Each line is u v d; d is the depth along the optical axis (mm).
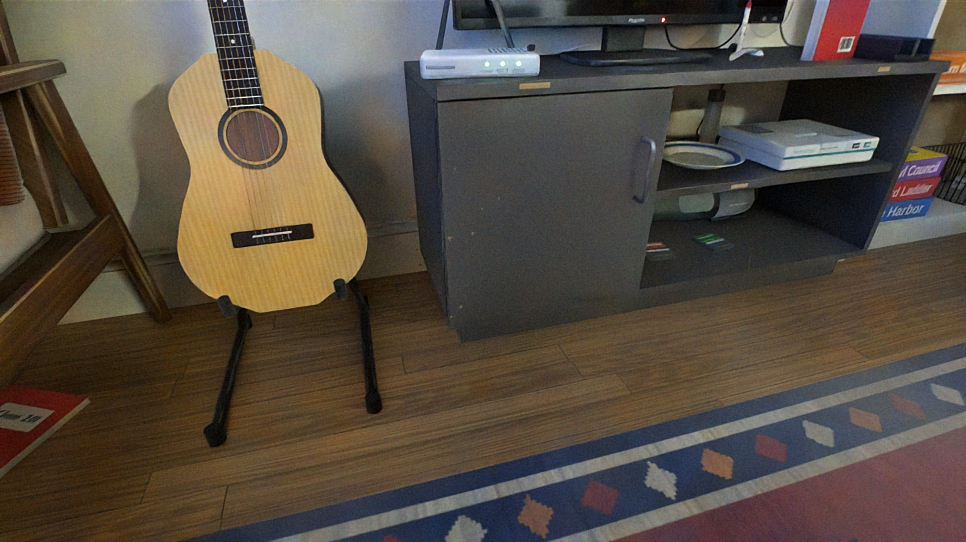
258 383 897
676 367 918
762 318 1053
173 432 794
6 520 655
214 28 738
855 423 781
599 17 892
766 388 864
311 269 882
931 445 738
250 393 874
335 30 957
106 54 873
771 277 1160
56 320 692
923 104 972
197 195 805
